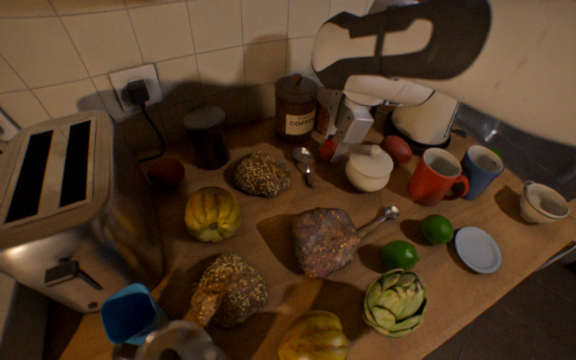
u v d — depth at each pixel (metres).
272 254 0.470
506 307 1.301
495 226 0.531
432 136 0.616
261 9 0.497
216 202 0.420
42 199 0.282
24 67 0.389
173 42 0.470
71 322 0.368
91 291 0.332
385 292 0.325
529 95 0.149
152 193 0.535
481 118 0.955
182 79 0.531
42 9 0.354
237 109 0.648
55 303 0.383
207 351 0.237
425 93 0.344
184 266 0.444
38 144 0.364
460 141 0.706
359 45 0.260
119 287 0.354
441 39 0.172
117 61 0.446
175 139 0.627
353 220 0.523
